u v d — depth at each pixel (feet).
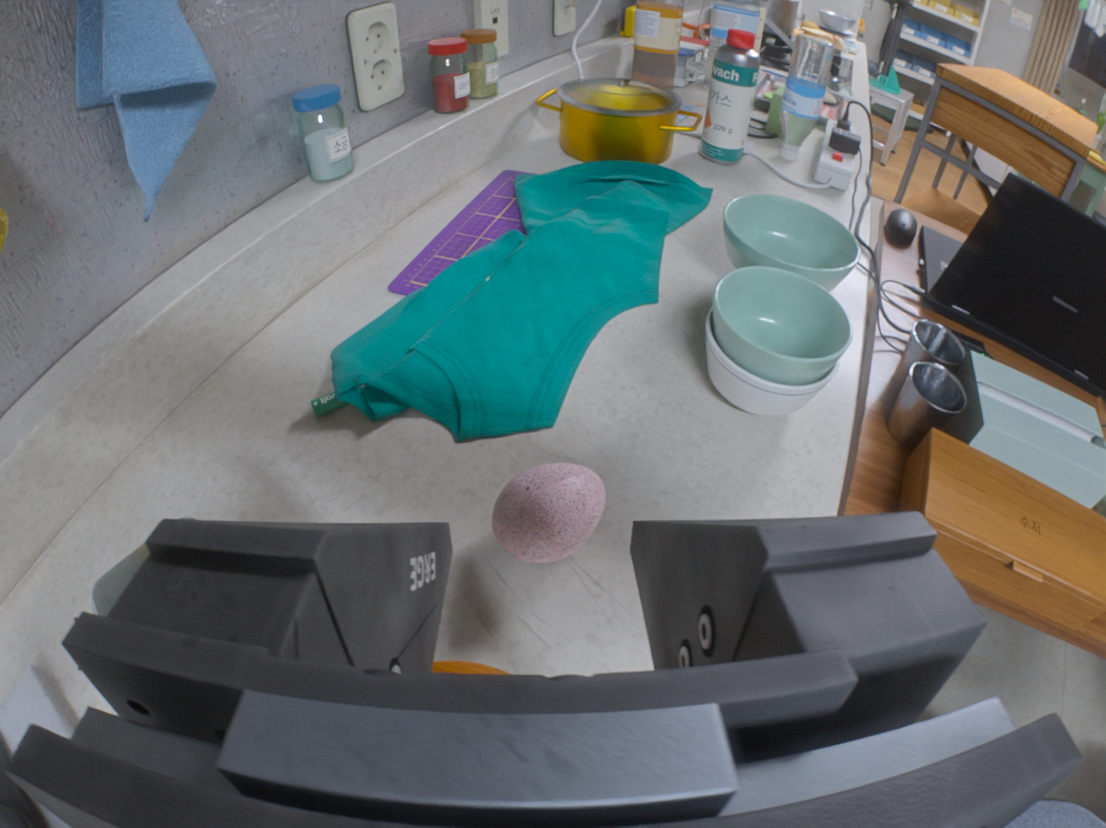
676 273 1.836
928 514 1.306
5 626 0.897
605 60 3.037
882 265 2.489
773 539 0.193
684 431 1.379
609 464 1.311
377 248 1.933
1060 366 1.945
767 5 4.385
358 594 0.230
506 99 2.323
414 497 1.242
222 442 1.333
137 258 1.280
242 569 0.185
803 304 1.377
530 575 1.121
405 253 1.906
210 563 0.186
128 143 1.031
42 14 0.686
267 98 1.451
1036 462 1.428
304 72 1.526
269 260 1.544
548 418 1.394
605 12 3.158
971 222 4.878
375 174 1.812
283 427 1.372
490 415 1.398
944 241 2.617
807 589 0.177
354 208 1.793
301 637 0.169
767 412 1.312
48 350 1.097
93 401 1.127
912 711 0.175
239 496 1.224
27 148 0.832
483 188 2.242
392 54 1.794
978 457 1.433
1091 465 1.331
